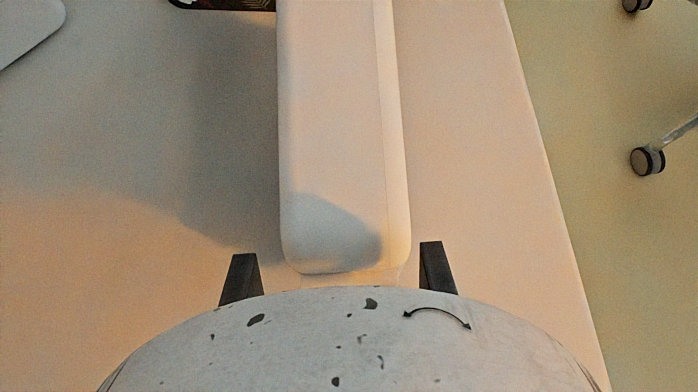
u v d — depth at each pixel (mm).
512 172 186
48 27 206
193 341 57
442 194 186
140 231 190
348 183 105
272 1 202
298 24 115
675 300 1022
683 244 1048
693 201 1068
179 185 193
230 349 53
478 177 187
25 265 189
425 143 191
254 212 189
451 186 186
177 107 201
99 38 211
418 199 186
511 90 194
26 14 195
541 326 173
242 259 91
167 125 200
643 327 1014
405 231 104
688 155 1093
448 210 184
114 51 209
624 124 1119
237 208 190
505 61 197
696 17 1171
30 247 191
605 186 1088
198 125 199
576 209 1080
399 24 204
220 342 55
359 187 105
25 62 211
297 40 114
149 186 194
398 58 201
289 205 106
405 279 179
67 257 189
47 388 178
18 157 200
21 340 182
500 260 179
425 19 204
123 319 182
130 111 202
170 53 208
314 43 114
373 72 111
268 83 201
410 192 187
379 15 115
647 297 1027
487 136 190
